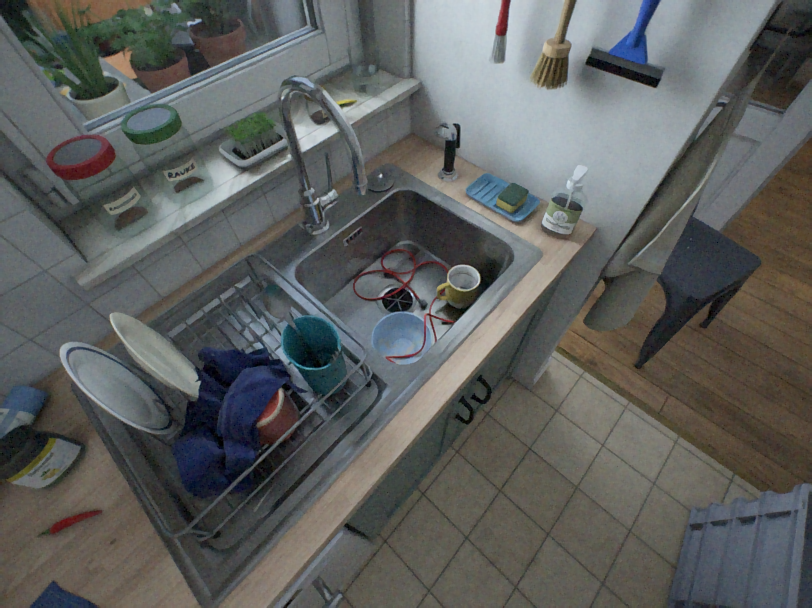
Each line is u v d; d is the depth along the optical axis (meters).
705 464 1.448
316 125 0.902
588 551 1.307
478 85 0.897
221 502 0.609
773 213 2.163
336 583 1.004
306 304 0.809
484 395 1.372
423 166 1.057
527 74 0.801
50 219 0.711
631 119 0.718
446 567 1.294
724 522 1.191
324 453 0.644
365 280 1.068
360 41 1.030
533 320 1.152
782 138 1.482
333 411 0.663
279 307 0.610
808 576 1.062
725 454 1.466
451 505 1.397
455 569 1.290
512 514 1.375
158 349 0.666
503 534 1.342
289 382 0.667
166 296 0.834
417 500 1.409
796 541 0.913
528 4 0.718
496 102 0.892
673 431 1.518
